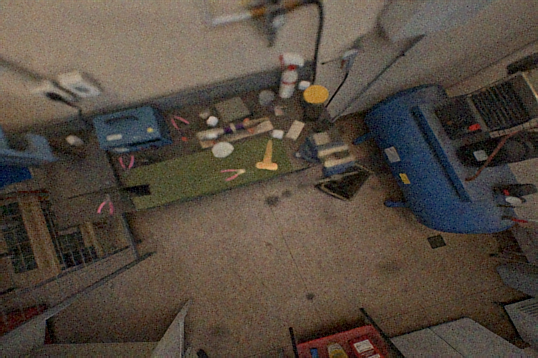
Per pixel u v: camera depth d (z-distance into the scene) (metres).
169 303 1.559
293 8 0.470
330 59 0.786
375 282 1.583
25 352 1.254
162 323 1.543
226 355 1.520
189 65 0.623
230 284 1.576
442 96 1.087
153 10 0.430
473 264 1.601
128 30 0.461
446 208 1.122
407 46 0.832
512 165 1.430
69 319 1.543
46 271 0.954
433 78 1.302
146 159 0.813
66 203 0.792
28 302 1.555
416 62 1.004
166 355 1.121
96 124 0.715
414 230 1.628
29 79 0.507
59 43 0.451
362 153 1.697
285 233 1.621
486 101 0.837
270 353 1.523
